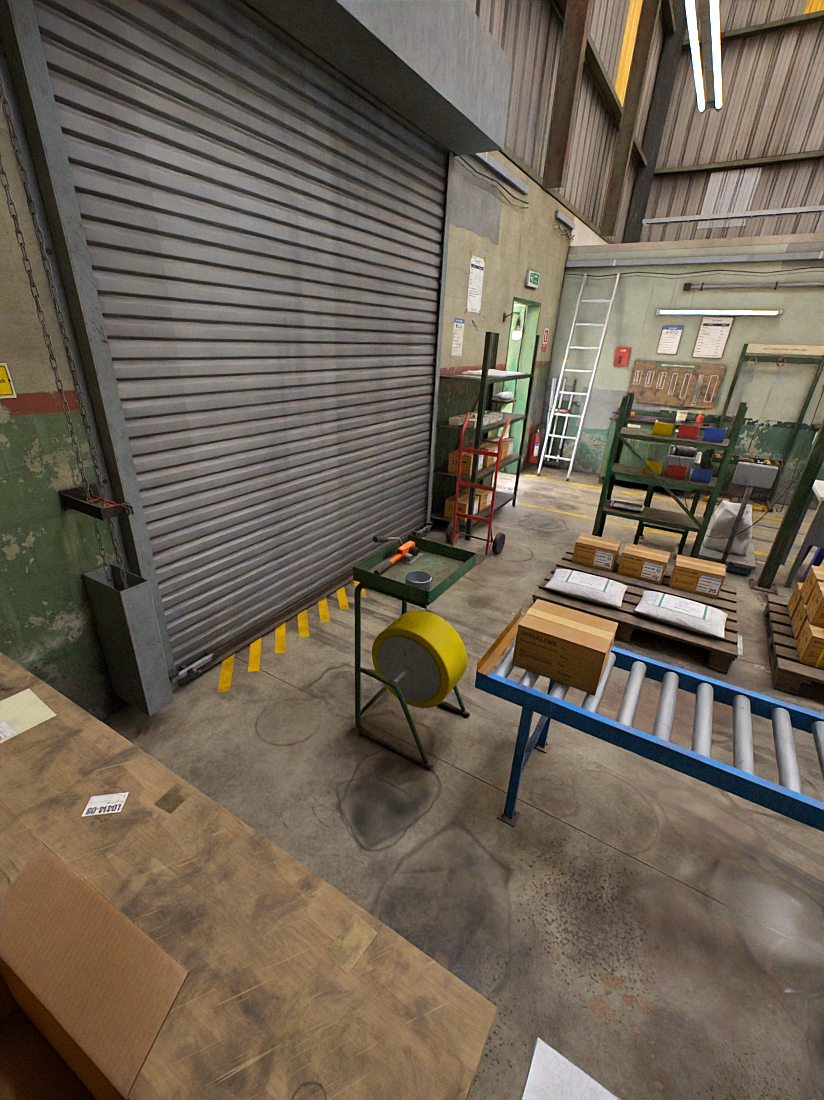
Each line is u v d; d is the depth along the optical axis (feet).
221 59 6.398
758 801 4.484
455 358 14.253
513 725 7.755
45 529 6.151
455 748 7.270
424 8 7.614
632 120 21.624
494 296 15.430
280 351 8.378
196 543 7.909
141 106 5.790
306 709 7.874
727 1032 4.470
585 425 22.229
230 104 6.647
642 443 19.735
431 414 13.529
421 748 6.825
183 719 7.570
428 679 6.731
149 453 6.879
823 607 8.785
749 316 18.056
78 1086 2.075
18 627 6.179
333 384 9.808
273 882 2.835
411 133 9.873
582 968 4.837
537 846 5.942
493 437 16.725
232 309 7.427
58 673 6.746
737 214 25.943
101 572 6.872
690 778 6.986
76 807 3.219
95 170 5.570
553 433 22.926
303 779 6.659
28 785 3.357
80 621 6.816
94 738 3.744
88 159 5.449
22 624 6.209
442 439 14.857
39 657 6.483
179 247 6.504
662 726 5.049
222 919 2.654
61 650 6.699
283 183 7.625
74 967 1.890
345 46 7.210
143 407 6.615
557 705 5.257
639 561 11.540
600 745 7.462
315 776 6.711
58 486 6.152
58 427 5.990
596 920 5.231
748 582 12.901
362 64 7.657
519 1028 4.406
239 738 7.268
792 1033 4.496
